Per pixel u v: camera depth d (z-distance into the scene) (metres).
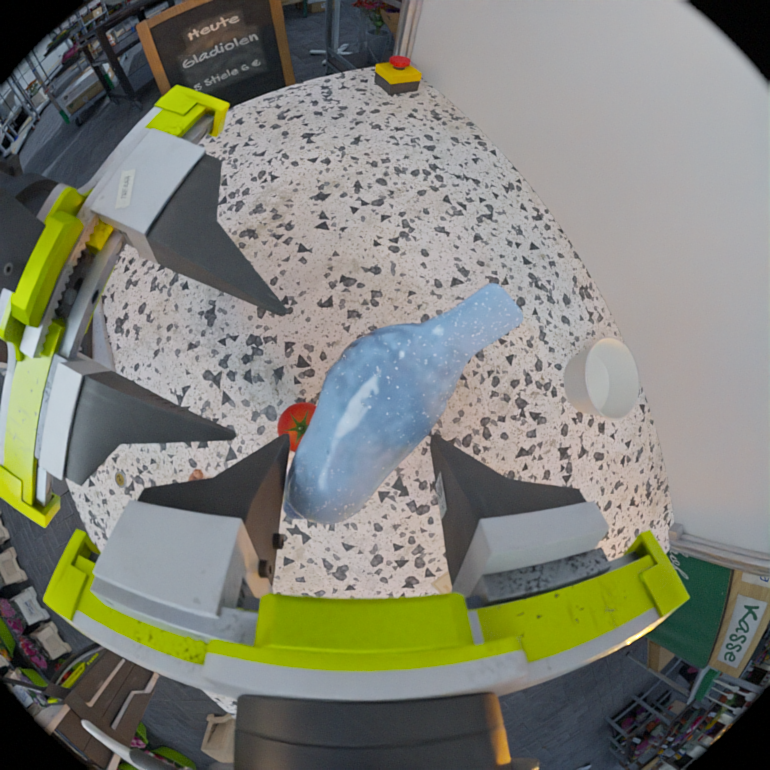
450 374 0.123
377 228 0.427
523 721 1.028
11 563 0.684
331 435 0.115
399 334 0.119
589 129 0.283
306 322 0.404
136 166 0.068
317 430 0.118
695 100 0.102
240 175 0.417
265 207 0.415
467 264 0.434
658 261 0.312
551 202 0.447
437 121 0.466
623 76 0.167
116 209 0.067
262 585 0.079
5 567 0.594
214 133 0.101
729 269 0.200
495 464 0.409
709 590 0.375
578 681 1.088
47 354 0.066
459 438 0.407
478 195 0.451
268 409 0.388
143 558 0.053
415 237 0.431
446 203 0.443
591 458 0.425
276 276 0.406
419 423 0.124
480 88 0.391
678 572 0.514
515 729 1.015
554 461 0.418
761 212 0.111
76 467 0.069
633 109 0.196
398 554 0.384
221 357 0.388
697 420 0.339
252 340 0.394
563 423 0.425
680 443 0.389
